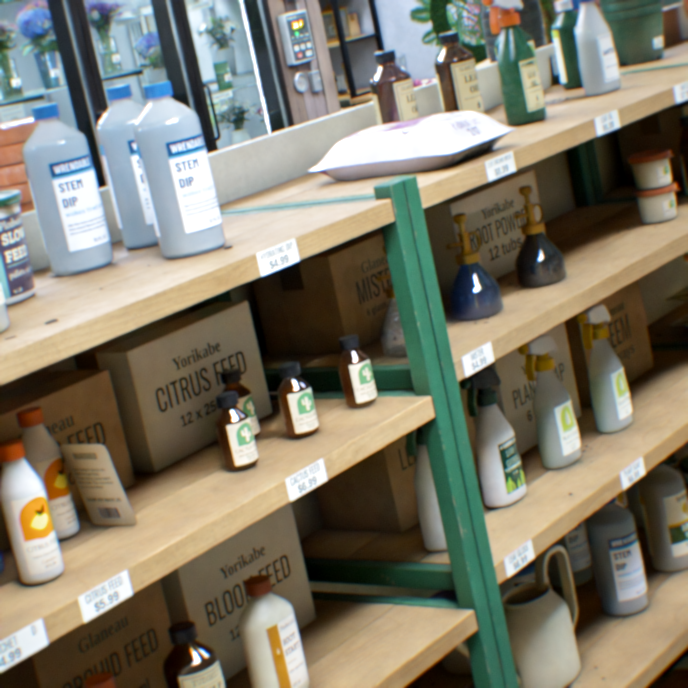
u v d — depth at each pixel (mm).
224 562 2519
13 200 2211
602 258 3093
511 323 2732
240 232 2443
